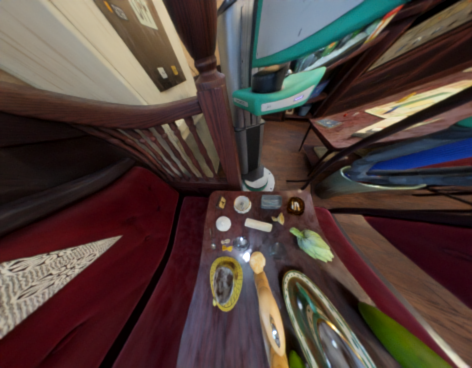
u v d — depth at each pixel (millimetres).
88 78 315
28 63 334
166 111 234
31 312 338
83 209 358
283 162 1376
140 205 461
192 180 678
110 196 388
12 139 349
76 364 411
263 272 321
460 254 405
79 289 372
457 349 656
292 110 1815
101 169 403
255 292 311
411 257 439
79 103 271
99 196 379
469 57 1470
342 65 1563
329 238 519
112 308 433
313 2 212
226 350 288
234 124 684
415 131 683
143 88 332
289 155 1429
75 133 394
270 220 448
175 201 747
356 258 487
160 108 232
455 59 1459
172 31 502
